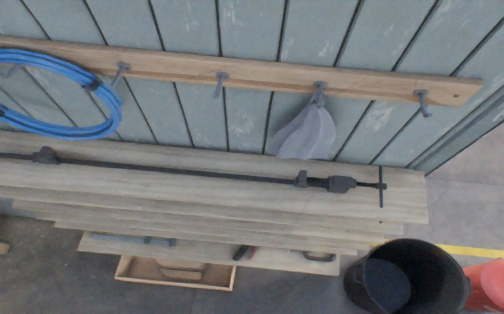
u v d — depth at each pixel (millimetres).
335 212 1013
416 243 1974
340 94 735
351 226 1167
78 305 2214
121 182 1036
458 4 528
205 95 817
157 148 1093
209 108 870
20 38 687
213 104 851
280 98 799
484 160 2803
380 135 916
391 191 1051
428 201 2622
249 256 1889
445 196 2646
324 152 918
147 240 1908
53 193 1188
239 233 1479
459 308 1783
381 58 650
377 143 959
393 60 652
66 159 1031
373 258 2403
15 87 865
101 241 1921
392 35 596
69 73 706
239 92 792
